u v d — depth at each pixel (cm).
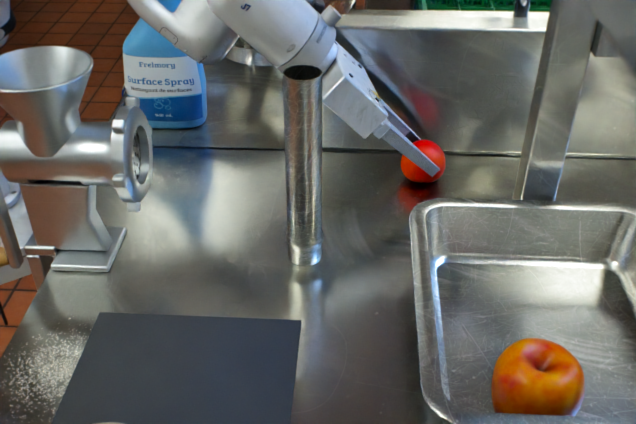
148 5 80.3
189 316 74.5
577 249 80.4
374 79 95.2
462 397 66.0
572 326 73.2
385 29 91.1
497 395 61.5
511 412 60.4
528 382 58.6
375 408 65.4
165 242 85.3
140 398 66.0
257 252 83.6
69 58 74.1
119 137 70.9
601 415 64.3
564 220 78.8
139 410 64.9
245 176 96.7
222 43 83.5
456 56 92.6
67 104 70.0
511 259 81.3
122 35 383.9
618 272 79.6
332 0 114.4
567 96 75.8
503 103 96.1
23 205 117.9
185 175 96.9
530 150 80.2
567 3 70.0
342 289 78.3
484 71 93.6
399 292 77.9
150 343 71.5
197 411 64.7
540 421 55.7
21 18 405.1
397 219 88.5
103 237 82.2
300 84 68.1
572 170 97.1
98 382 67.5
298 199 76.1
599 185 94.1
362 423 64.1
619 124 96.8
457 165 98.4
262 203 91.6
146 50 99.6
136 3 80.9
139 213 90.0
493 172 96.9
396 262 81.9
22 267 111.1
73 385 67.3
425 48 92.2
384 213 89.6
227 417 64.2
